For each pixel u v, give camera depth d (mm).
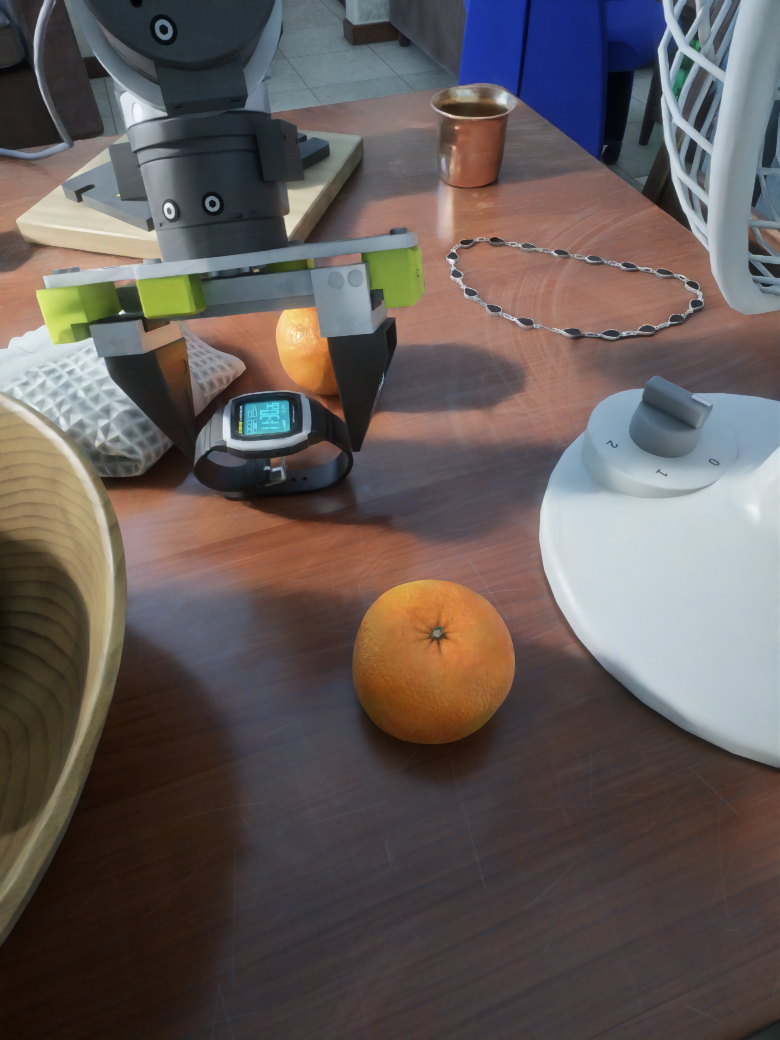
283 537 329
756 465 302
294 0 3604
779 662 258
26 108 2162
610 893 229
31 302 461
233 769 257
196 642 292
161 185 256
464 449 366
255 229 265
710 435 319
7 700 247
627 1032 206
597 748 261
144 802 250
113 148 265
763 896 228
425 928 223
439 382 402
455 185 563
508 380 403
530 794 251
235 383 404
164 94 189
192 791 252
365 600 305
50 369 341
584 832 242
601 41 1646
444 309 451
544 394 395
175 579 314
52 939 223
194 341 402
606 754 260
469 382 402
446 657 236
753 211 578
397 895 230
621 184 564
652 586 281
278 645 291
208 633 295
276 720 270
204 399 374
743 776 254
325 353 361
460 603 249
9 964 218
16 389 332
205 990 213
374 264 274
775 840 240
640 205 540
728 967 216
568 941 221
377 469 357
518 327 437
